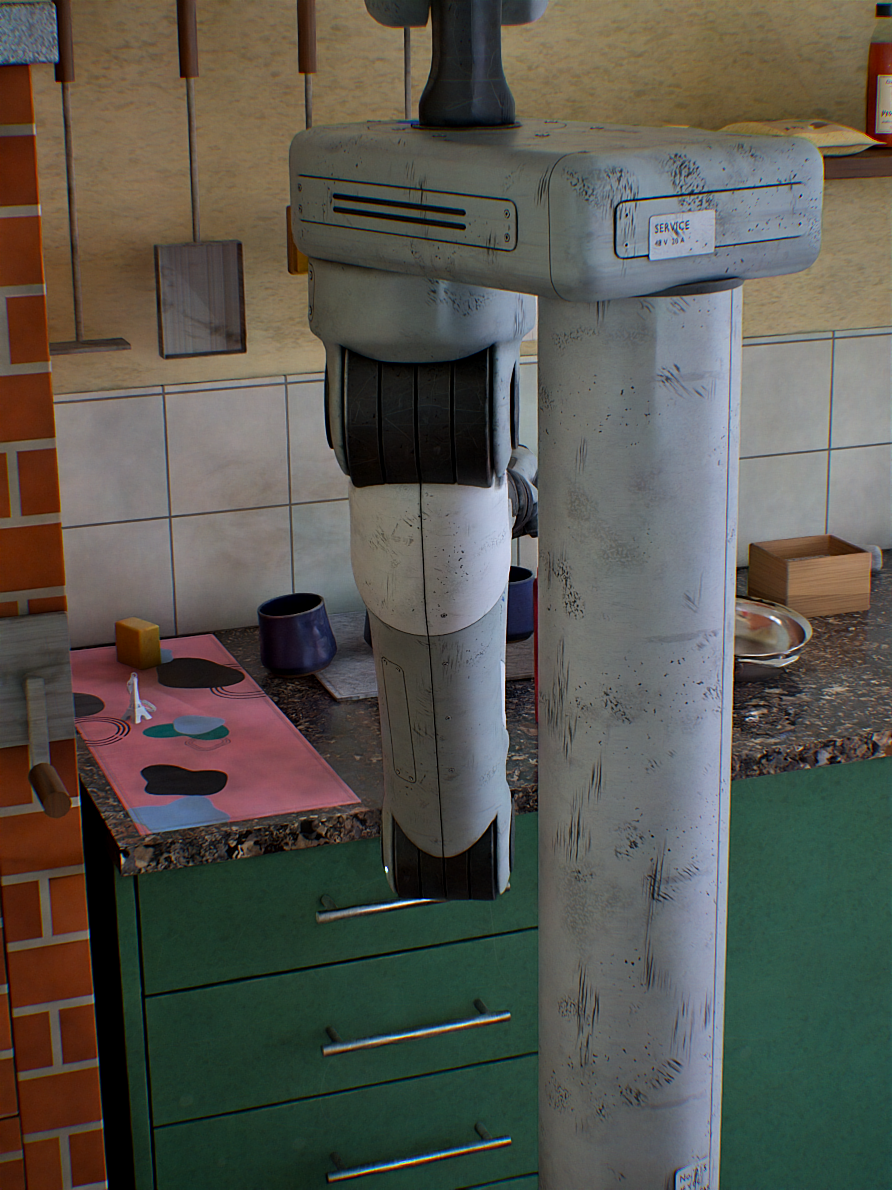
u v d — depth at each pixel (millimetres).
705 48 2637
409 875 1652
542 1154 1390
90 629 2550
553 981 1337
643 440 1207
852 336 2806
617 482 1216
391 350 1358
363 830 2059
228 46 2433
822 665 2450
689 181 1166
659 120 2641
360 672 2435
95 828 2095
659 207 1154
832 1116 2410
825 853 2307
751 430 2791
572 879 1302
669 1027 1317
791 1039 2360
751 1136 2377
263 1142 2160
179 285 2442
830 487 2857
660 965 1303
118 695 2383
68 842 1978
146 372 2502
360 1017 2160
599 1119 1338
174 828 2014
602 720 1261
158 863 1993
